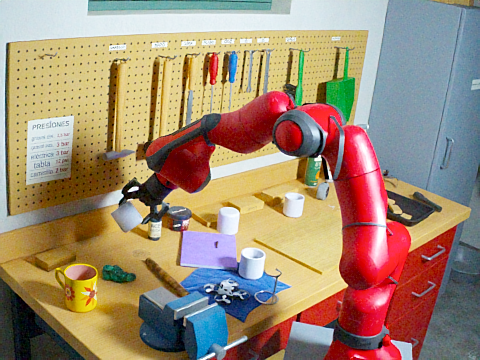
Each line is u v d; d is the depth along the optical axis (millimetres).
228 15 2098
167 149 1576
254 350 1685
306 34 2408
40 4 1587
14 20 1548
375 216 1339
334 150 1355
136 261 1856
